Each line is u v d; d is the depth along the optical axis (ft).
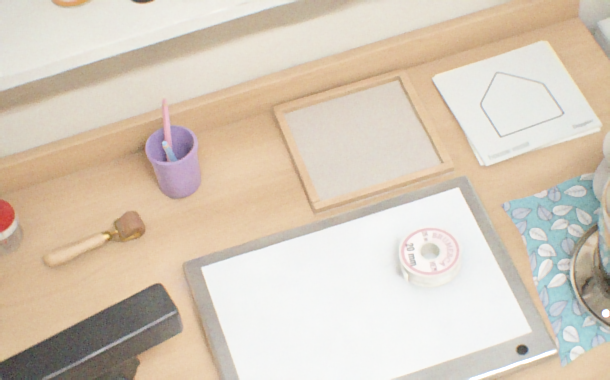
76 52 5.156
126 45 5.208
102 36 5.199
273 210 6.310
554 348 5.638
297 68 6.597
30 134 6.360
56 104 6.275
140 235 6.227
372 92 6.724
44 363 5.027
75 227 6.343
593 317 5.743
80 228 6.337
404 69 6.801
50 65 5.151
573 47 6.809
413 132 6.539
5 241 6.198
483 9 6.767
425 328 5.751
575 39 6.844
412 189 6.320
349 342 5.739
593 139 6.420
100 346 5.056
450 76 6.709
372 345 5.720
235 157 6.532
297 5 6.325
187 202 6.382
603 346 5.701
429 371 5.621
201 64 6.401
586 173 6.295
